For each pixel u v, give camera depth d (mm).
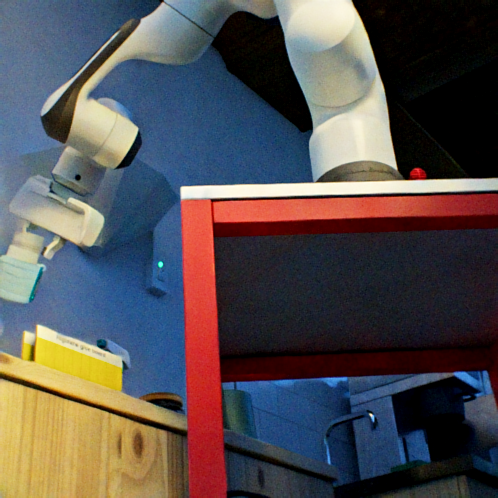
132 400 1318
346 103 1142
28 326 1780
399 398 2625
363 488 1935
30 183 1589
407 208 806
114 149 1467
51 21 2255
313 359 1139
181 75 2728
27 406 1155
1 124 1945
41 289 1852
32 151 1998
